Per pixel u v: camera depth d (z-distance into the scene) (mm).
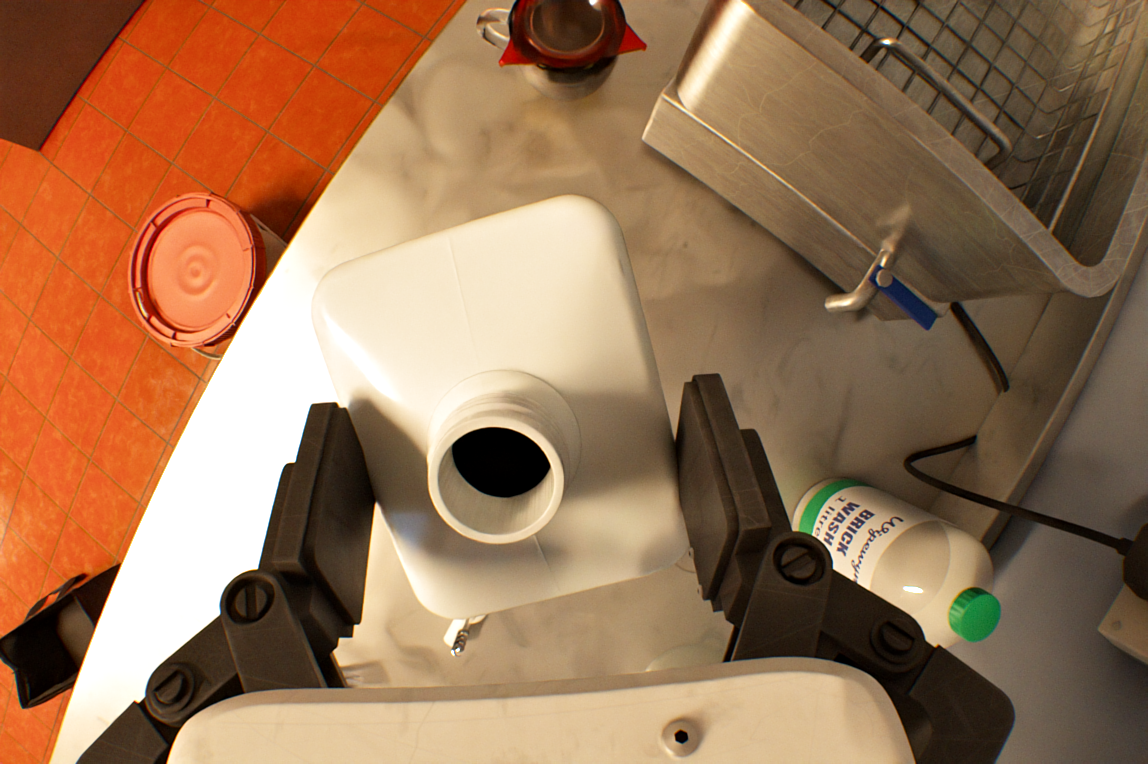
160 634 547
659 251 523
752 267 525
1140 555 268
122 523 1444
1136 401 385
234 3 1328
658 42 506
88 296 1389
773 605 94
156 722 87
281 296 520
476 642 551
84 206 1366
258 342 523
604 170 516
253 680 86
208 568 541
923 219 321
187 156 1364
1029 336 535
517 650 552
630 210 519
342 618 117
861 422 539
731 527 105
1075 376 448
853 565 416
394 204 515
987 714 84
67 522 1442
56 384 1407
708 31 302
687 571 548
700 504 123
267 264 1237
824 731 67
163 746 83
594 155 515
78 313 1392
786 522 112
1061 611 357
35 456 1423
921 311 385
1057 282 272
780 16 248
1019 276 295
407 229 517
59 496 1435
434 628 549
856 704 69
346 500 123
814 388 535
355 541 126
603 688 73
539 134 512
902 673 91
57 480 1431
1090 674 305
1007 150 269
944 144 254
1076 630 335
